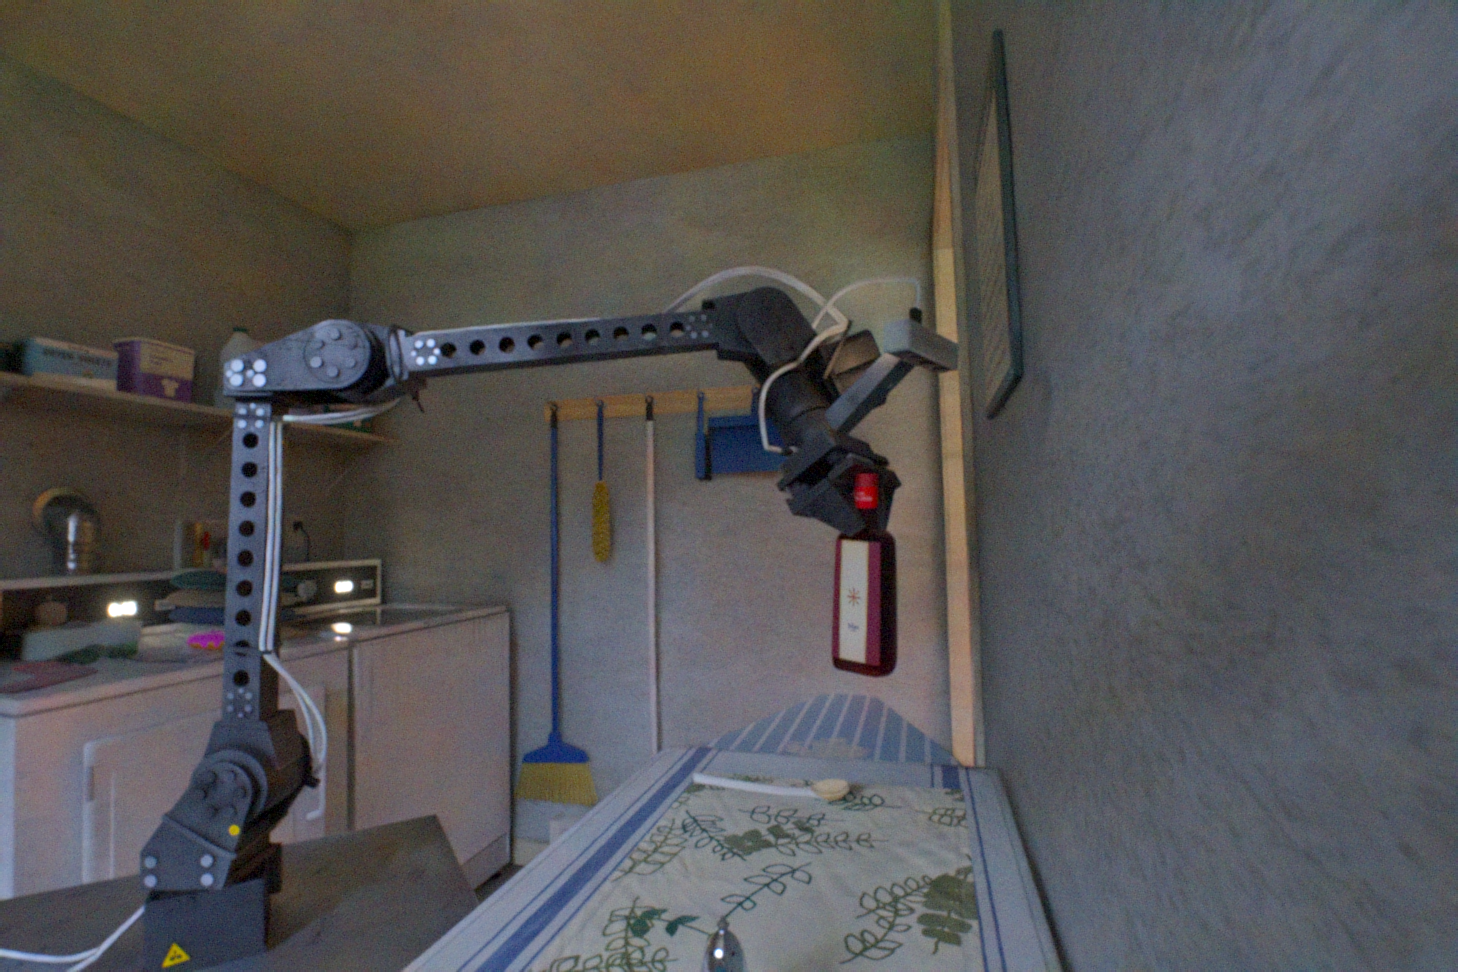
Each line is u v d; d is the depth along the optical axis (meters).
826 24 1.669
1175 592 0.237
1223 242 0.189
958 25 0.981
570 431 2.424
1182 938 0.235
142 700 1.226
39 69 1.718
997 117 0.567
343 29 1.639
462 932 0.458
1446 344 0.109
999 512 0.754
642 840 0.597
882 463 0.646
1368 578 0.132
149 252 1.995
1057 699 0.457
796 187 2.247
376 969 0.559
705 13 1.626
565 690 2.368
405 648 1.885
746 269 0.639
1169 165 0.225
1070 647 0.412
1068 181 0.369
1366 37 0.124
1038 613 0.523
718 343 0.657
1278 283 0.161
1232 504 0.191
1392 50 0.117
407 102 1.937
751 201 2.288
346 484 2.689
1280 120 0.156
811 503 0.589
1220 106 0.186
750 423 2.126
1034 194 0.469
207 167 2.174
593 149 2.211
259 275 2.351
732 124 2.089
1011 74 0.538
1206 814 0.214
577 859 0.563
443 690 2.025
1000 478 0.734
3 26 1.560
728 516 2.243
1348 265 0.134
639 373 2.363
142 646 1.577
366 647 1.751
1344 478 0.139
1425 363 0.114
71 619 1.570
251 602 0.601
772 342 0.637
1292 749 0.162
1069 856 0.428
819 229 2.217
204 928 0.558
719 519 2.251
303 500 2.500
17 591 1.470
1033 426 0.516
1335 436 0.141
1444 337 0.109
